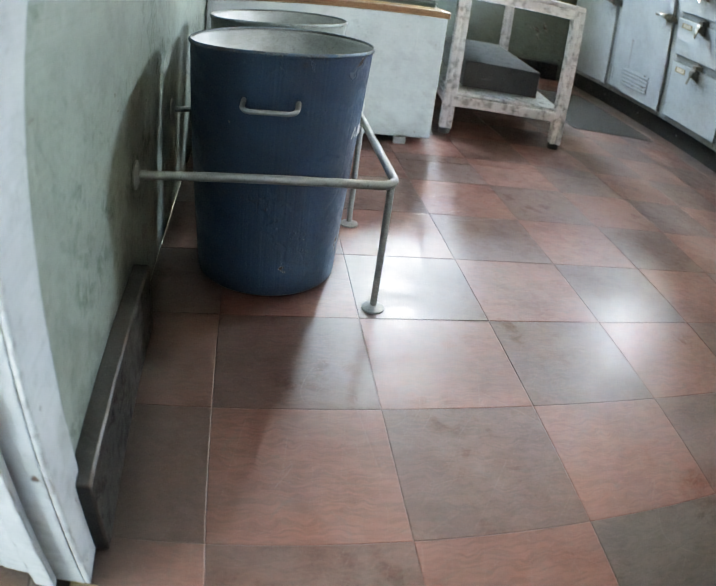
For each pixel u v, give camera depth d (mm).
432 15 1768
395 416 843
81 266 598
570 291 1220
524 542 664
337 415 832
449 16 1774
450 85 2047
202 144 966
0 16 294
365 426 819
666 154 2445
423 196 1571
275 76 861
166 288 1057
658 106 2686
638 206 1752
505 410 876
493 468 771
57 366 516
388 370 932
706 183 2161
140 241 953
